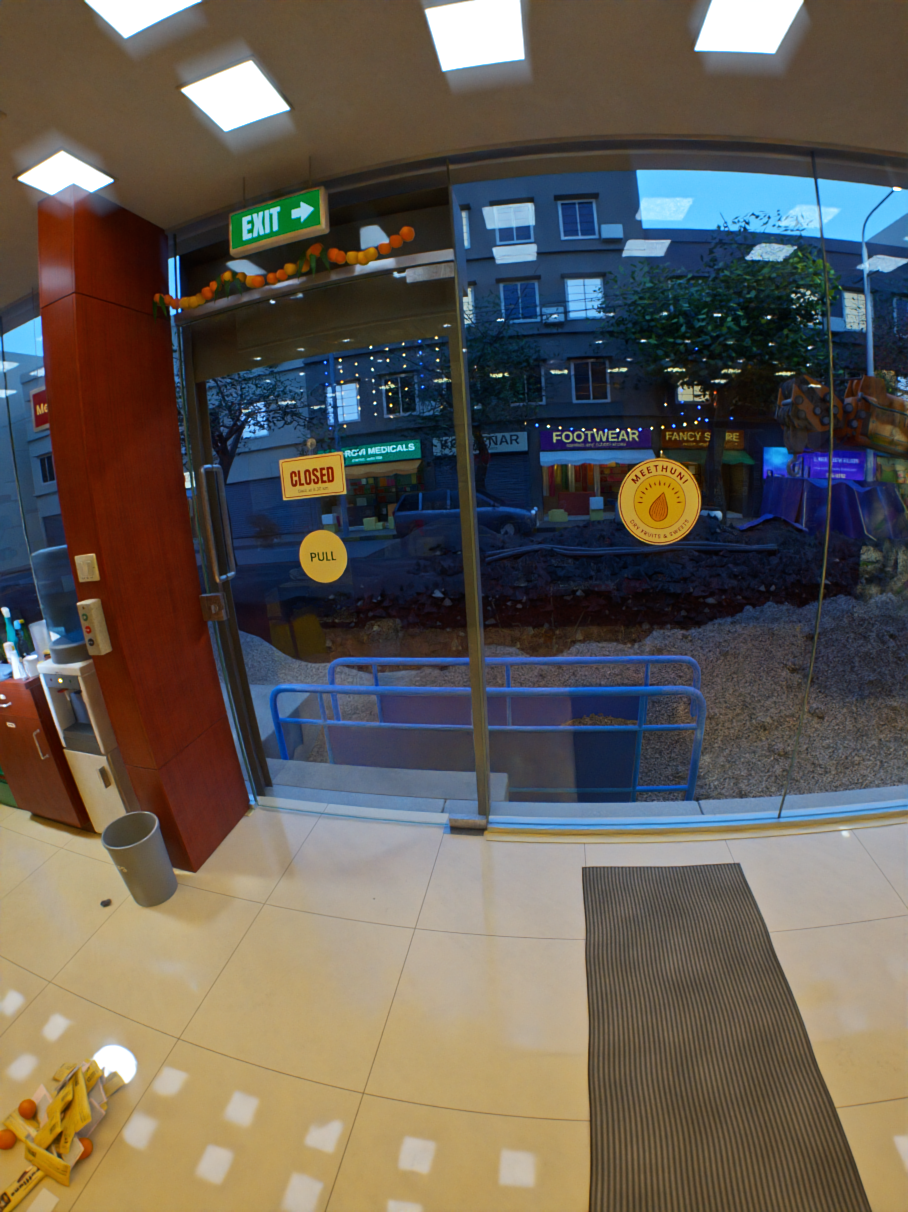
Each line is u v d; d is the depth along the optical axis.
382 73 0.952
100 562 1.473
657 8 0.724
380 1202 0.758
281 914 1.652
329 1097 1.006
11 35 0.574
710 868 1.699
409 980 1.381
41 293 1.233
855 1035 0.954
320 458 1.735
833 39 0.712
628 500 1.619
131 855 1.555
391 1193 0.777
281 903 1.706
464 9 0.753
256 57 0.828
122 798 1.903
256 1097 0.989
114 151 1.034
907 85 0.783
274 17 0.720
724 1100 0.892
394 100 1.067
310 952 1.488
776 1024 1.053
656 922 1.502
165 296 1.557
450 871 1.863
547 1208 0.730
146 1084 0.977
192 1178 0.768
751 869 1.658
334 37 0.808
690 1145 0.808
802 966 1.212
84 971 1.307
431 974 1.401
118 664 1.581
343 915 1.654
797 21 0.688
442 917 1.635
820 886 1.497
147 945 1.457
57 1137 0.761
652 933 1.460
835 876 1.522
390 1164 0.843
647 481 1.589
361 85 0.990
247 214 1.358
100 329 1.348
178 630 1.854
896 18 0.611
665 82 0.969
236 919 1.616
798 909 1.426
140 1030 1.136
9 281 1.556
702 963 1.309
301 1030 1.200
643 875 1.726
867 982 1.091
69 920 1.515
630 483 1.602
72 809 1.938
